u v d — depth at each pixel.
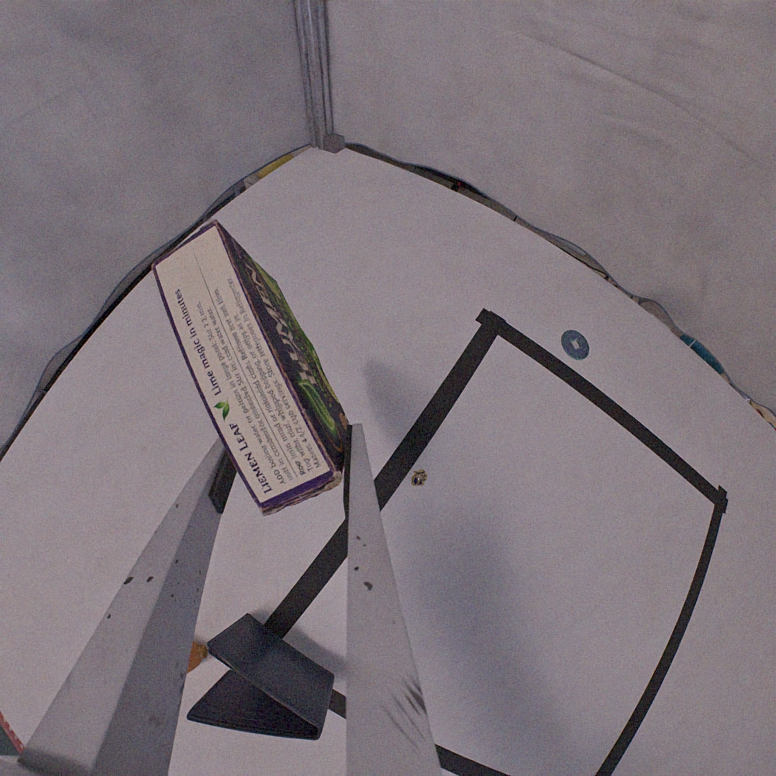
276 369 0.088
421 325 0.372
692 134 0.209
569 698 0.227
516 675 0.241
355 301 0.380
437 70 0.326
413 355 0.358
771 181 0.184
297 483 0.090
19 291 0.242
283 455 0.089
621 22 0.167
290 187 0.458
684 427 0.341
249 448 0.089
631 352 0.376
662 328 0.397
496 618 0.264
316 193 0.452
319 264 0.399
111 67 0.188
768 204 0.203
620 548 0.287
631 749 0.197
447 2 0.239
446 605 0.269
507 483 0.313
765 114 0.145
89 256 0.315
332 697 0.230
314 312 0.373
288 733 0.154
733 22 0.119
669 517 0.299
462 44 0.281
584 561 0.284
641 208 0.315
